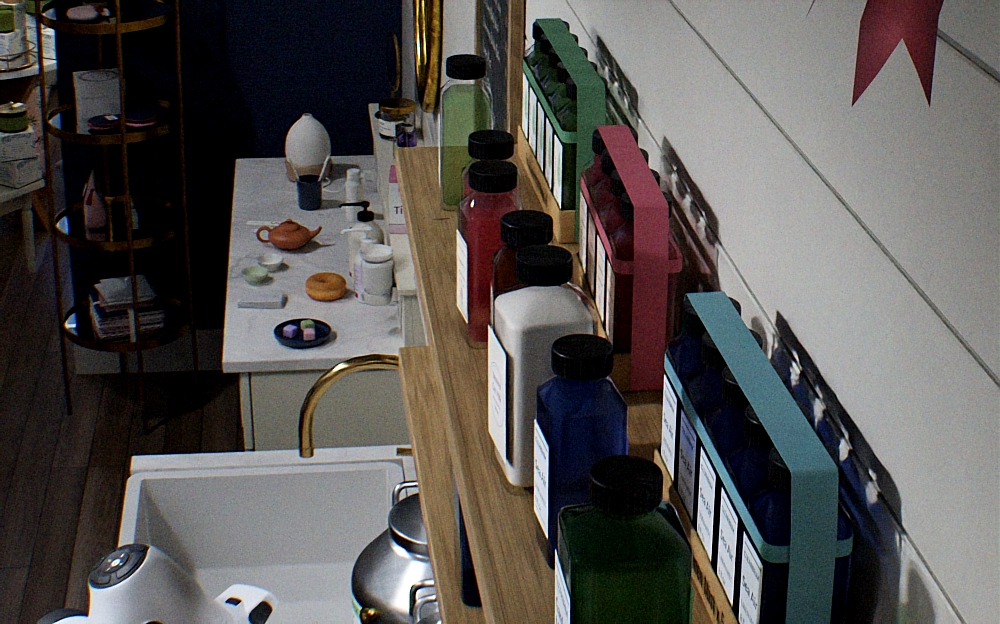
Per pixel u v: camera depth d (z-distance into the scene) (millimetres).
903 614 969
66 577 4249
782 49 1189
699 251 1446
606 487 906
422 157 1910
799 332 1164
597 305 1467
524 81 1896
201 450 4955
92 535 4456
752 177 1274
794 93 1163
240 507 3120
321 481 3145
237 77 5227
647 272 1366
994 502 838
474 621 1484
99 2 4881
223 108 5244
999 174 827
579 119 1660
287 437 3631
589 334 1133
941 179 902
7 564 4276
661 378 1393
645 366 1387
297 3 5207
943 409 905
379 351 3633
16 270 6102
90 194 4895
